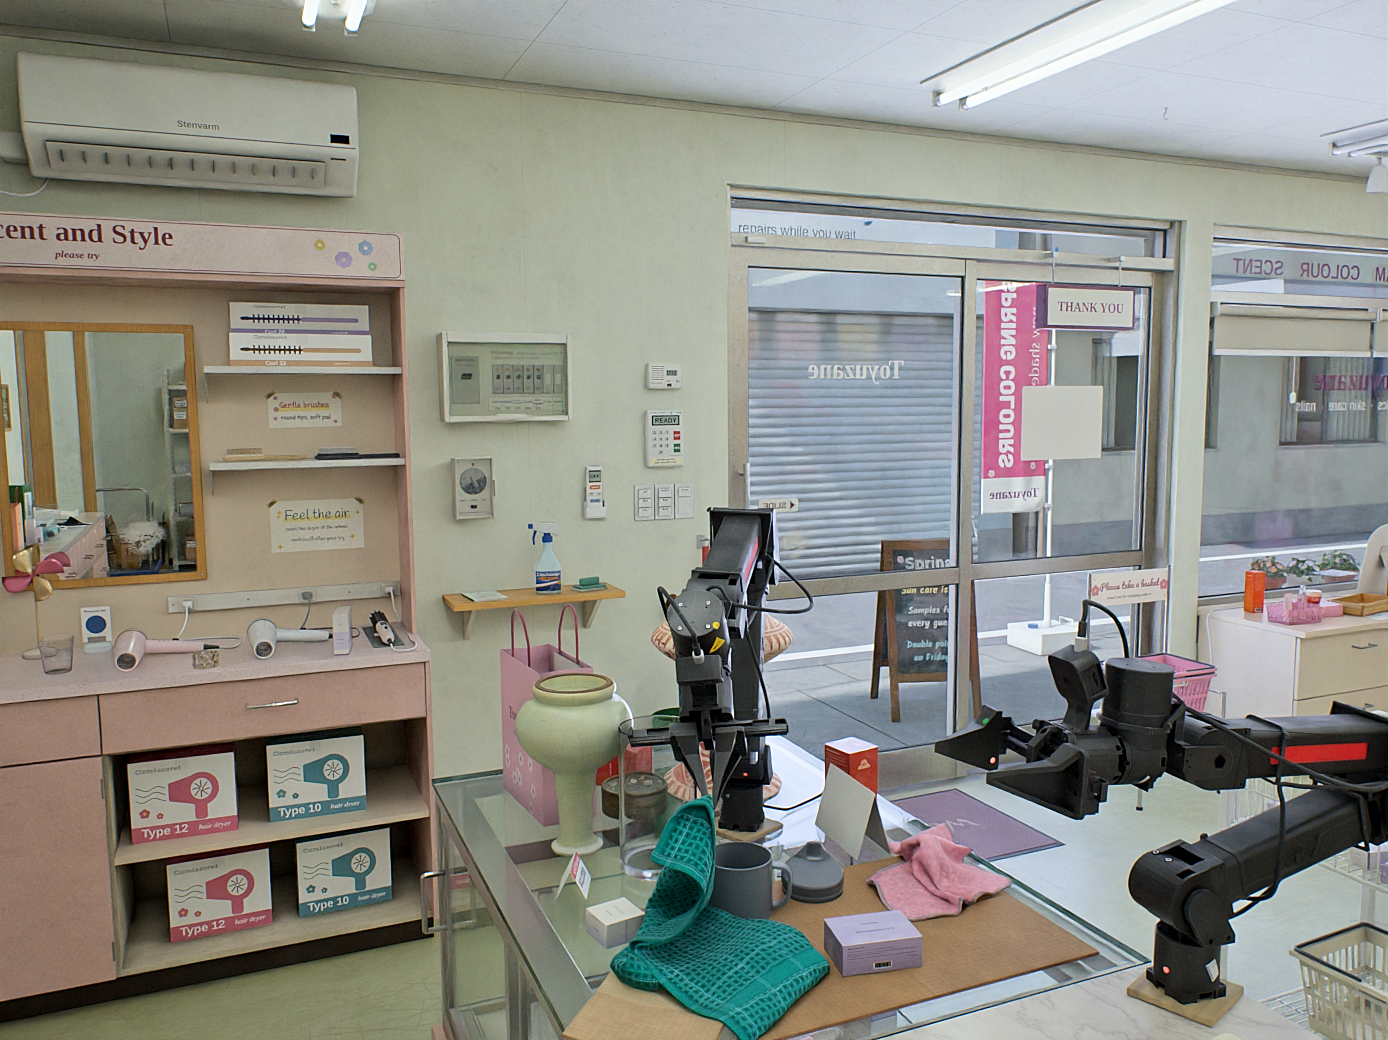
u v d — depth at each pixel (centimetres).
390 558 330.5
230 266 283.6
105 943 269.6
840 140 380.4
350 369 302.5
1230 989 107.8
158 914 303.0
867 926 115.1
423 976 287.8
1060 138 410.4
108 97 272.7
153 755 283.1
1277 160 451.0
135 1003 275.8
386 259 299.0
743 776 146.2
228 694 275.5
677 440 363.7
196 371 304.3
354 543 325.8
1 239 263.0
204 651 294.1
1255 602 462.4
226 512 310.9
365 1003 275.0
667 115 354.2
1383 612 462.1
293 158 293.0
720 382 370.8
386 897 310.3
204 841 280.7
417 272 327.4
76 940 266.9
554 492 351.1
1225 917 103.7
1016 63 301.6
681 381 362.2
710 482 372.9
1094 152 423.8
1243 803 406.6
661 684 372.8
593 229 347.9
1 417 285.8
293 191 301.6
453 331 333.4
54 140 270.8
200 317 303.4
